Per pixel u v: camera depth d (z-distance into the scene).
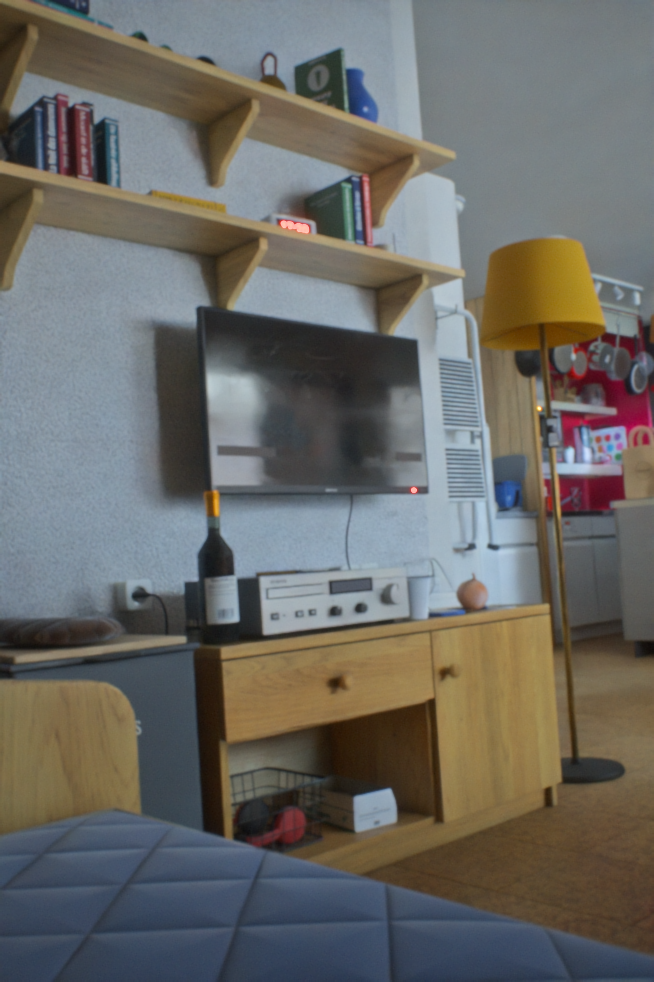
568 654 2.870
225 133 2.377
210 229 2.200
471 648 2.312
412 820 2.176
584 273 2.845
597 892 1.861
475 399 3.424
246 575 2.385
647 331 7.614
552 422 2.911
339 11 2.803
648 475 5.524
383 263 2.542
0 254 2.003
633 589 5.559
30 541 2.016
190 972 0.525
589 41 3.453
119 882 0.688
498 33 3.365
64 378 2.104
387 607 2.163
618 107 4.001
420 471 2.642
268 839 1.992
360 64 2.842
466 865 2.079
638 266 6.376
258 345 2.300
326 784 2.341
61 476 2.077
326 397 2.433
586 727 3.552
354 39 2.835
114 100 2.255
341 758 2.425
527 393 6.594
